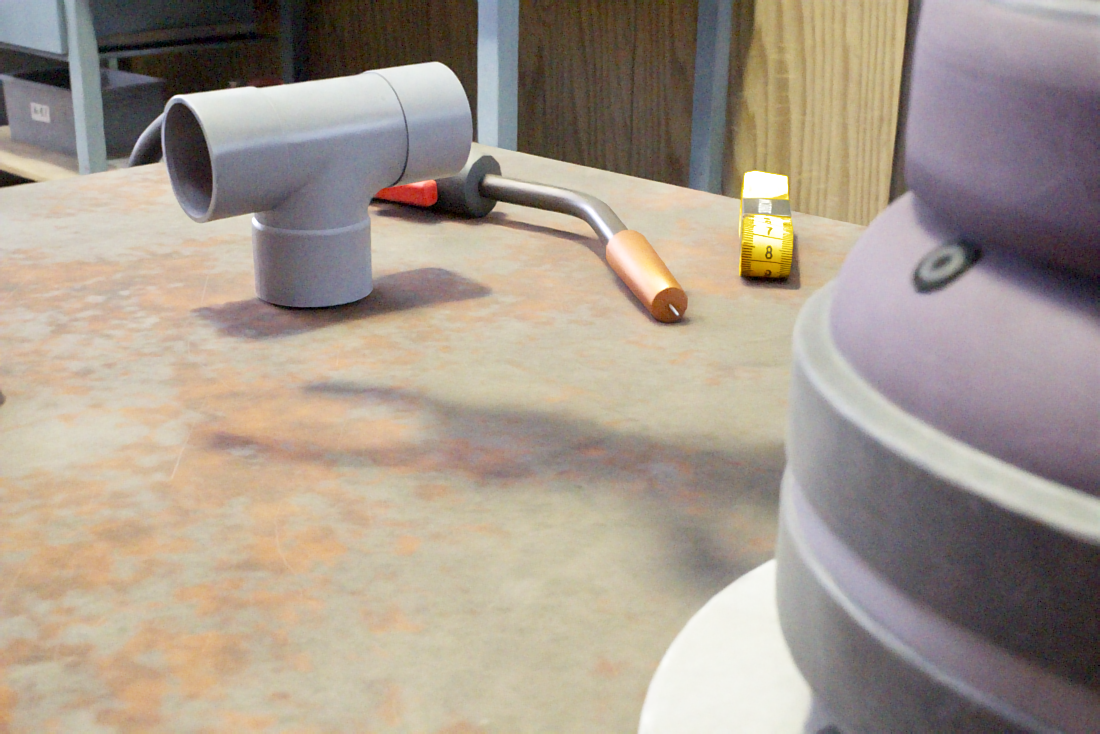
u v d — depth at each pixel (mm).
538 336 518
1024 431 143
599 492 394
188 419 437
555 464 411
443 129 549
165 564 350
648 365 491
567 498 390
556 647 317
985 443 147
